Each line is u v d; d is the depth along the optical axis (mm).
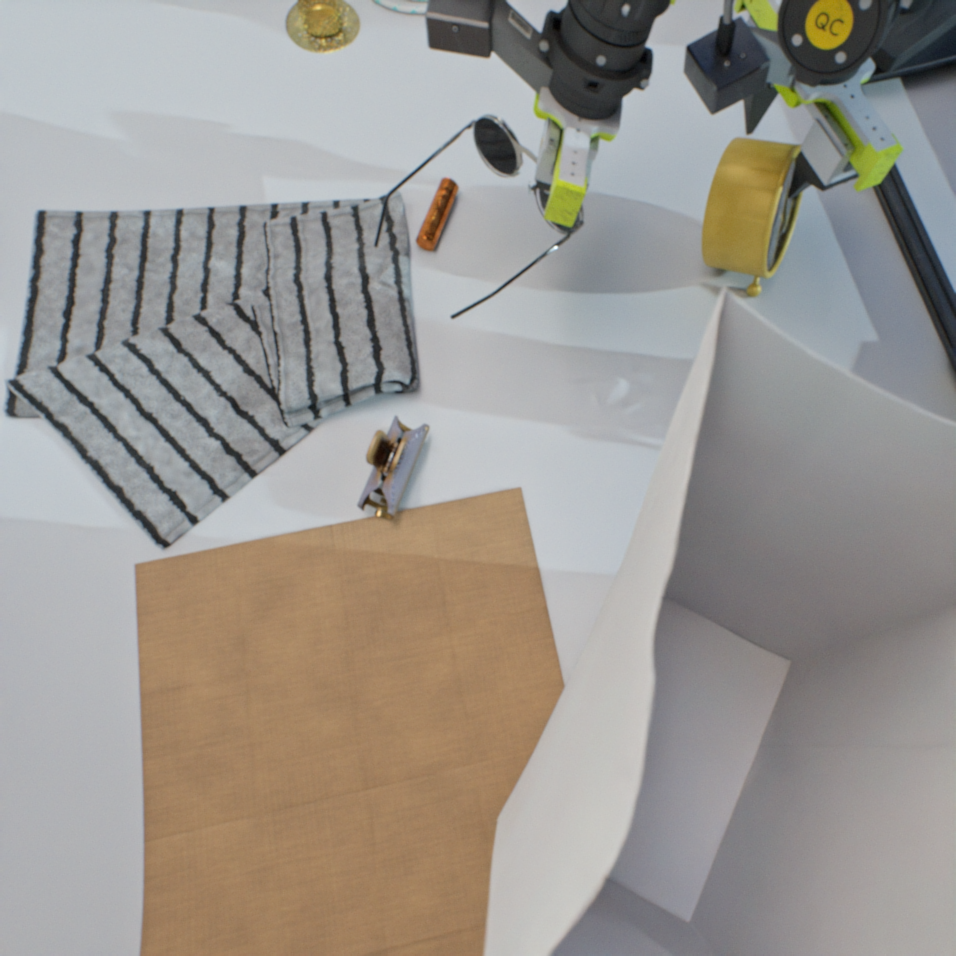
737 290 661
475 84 734
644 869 500
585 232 678
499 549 572
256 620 550
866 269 672
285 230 661
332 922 485
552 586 567
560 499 591
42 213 664
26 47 722
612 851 163
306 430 602
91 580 561
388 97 726
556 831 220
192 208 671
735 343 226
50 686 534
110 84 718
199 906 487
